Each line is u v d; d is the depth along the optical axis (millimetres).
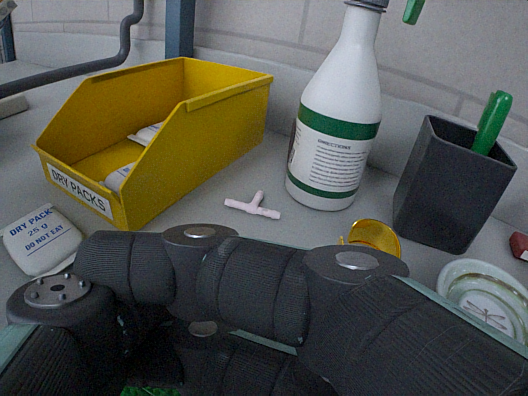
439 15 253
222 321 69
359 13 185
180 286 71
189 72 357
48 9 542
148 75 310
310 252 65
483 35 240
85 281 65
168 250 70
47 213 189
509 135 272
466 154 190
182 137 221
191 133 229
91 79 246
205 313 69
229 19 367
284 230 237
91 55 506
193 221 230
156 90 332
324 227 247
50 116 362
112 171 263
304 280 58
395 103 304
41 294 55
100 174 257
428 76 290
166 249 71
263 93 315
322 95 213
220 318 68
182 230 80
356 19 188
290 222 246
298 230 240
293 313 57
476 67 259
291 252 66
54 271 160
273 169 314
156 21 423
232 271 64
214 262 66
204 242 71
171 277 70
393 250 213
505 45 233
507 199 285
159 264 69
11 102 345
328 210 262
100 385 57
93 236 72
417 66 291
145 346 76
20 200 215
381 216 272
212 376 71
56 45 552
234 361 72
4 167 249
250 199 265
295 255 64
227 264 65
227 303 63
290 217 252
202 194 261
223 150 286
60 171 215
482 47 247
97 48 488
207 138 252
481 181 195
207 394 73
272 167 317
